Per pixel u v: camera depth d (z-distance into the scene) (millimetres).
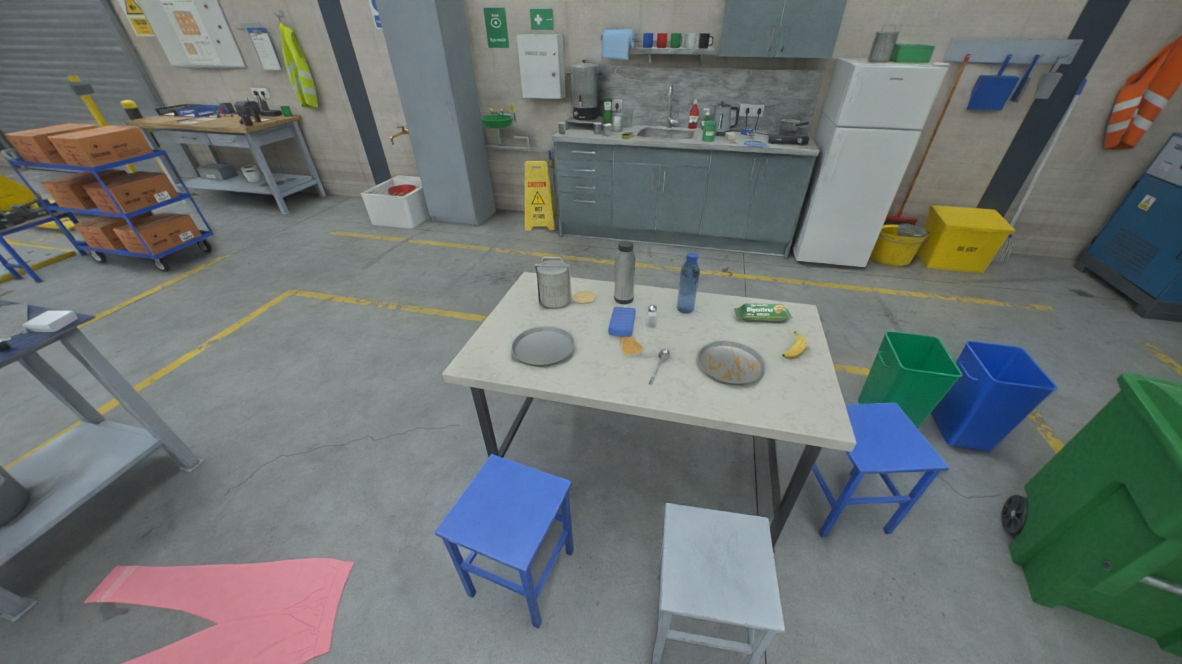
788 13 3003
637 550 1729
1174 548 1180
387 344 2815
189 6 4208
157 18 4354
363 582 1634
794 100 3535
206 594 1597
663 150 3482
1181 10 2780
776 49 3136
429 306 3181
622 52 3488
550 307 1772
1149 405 1302
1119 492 1357
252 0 4052
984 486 1961
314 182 4962
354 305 3194
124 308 3166
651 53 3409
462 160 3967
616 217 3913
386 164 4746
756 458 2087
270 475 2014
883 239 3612
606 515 1851
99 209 3355
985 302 3211
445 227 4364
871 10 3115
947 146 3490
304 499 1914
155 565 1685
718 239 3883
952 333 2901
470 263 3731
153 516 1850
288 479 1997
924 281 3466
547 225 4277
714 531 1310
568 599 1585
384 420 2287
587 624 1520
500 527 1322
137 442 1886
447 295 3305
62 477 1743
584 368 1471
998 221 3418
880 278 3507
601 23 3533
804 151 3221
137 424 2267
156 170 5532
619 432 2218
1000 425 1998
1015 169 3475
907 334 2137
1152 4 2793
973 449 2125
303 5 3975
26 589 1616
